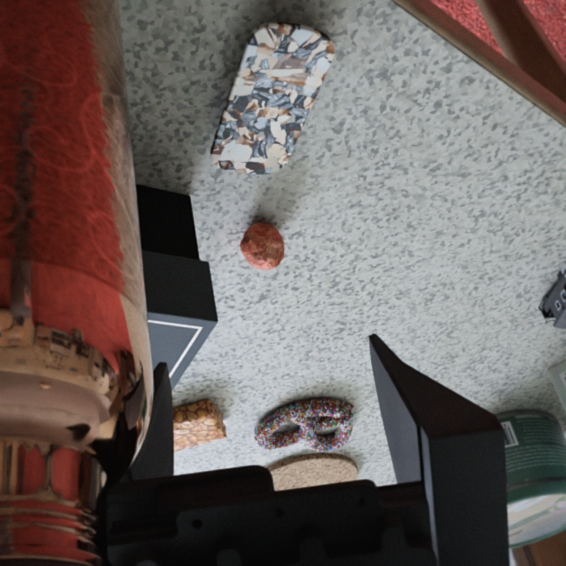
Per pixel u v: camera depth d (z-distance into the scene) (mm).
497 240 498
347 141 408
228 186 418
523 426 684
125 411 170
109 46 242
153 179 404
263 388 587
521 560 1883
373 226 465
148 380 182
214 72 360
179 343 374
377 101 391
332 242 470
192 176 408
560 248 517
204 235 444
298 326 532
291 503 194
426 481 221
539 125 425
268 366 564
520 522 694
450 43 372
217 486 203
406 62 376
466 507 217
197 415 575
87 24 235
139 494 204
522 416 690
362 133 406
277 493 195
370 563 193
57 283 167
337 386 605
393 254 489
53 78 207
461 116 409
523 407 694
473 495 216
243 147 379
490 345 599
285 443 641
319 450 661
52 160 188
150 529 199
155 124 377
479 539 221
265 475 206
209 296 373
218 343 530
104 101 220
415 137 415
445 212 467
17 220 172
